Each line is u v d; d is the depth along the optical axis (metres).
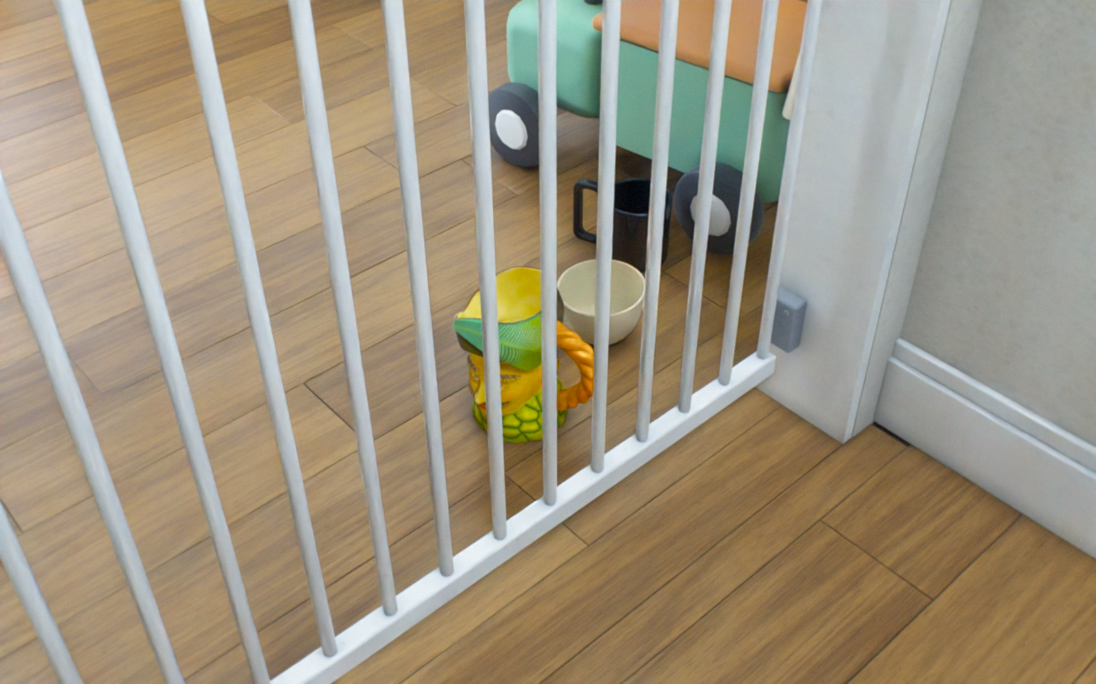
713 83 0.883
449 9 2.041
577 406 1.237
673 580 1.054
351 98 1.788
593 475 1.043
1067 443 1.039
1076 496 1.050
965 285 1.061
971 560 1.067
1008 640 0.998
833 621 1.016
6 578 1.069
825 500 1.127
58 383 0.608
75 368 1.299
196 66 0.578
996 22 0.925
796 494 1.134
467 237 1.488
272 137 1.698
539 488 1.145
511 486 1.148
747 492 1.137
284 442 0.746
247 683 0.977
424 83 1.823
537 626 1.017
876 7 0.928
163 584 1.060
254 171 1.624
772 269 1.093
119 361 1.308
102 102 0.548
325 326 1.351
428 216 1.528
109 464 1.181
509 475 1.160
